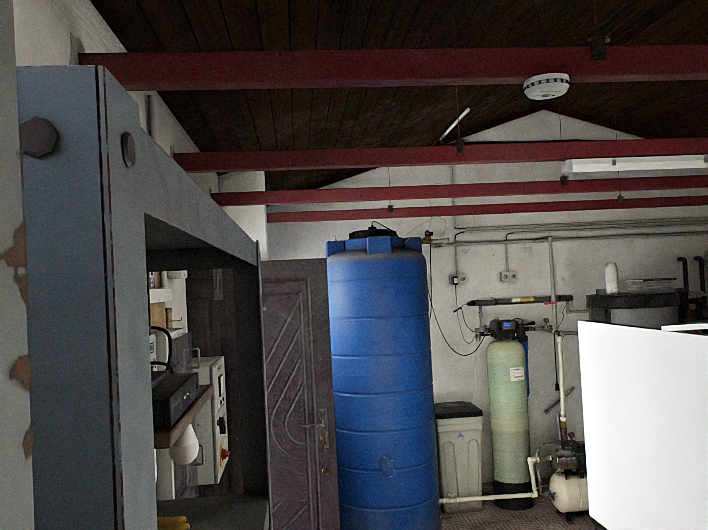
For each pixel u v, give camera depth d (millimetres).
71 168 162
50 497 160
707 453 1896
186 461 1254
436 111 4216
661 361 2107
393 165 2465
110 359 162
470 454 4905
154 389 999
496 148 2487
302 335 3657
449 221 5585
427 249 5559
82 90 163
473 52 1433
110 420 162
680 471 2034
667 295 4764
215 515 733
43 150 160
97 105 163
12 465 100
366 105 3361
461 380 5558
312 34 2119
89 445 161
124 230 175
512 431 4895
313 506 3634
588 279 5702
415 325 4459
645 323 4749
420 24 2412
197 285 2566
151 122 1960
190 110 2431
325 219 4454
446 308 5562
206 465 2086
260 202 3399
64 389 161
